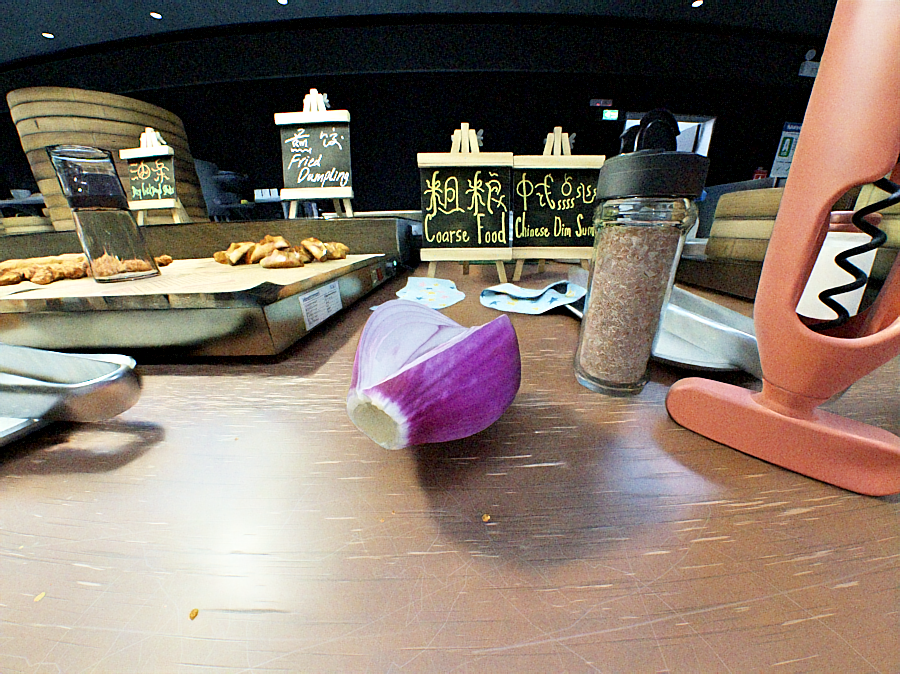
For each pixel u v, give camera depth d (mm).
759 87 2487
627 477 99
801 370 87
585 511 87
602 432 122
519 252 461
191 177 1126
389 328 108
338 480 99
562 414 135
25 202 2579
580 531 81
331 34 2277
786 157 2719
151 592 64
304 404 144
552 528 82
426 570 72
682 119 2661
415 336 115
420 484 98
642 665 53
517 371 101
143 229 531
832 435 87
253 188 2775
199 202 1170
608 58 2377
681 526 81
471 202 439
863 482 85
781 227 85
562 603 65
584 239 463
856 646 52
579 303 311
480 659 55
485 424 99
